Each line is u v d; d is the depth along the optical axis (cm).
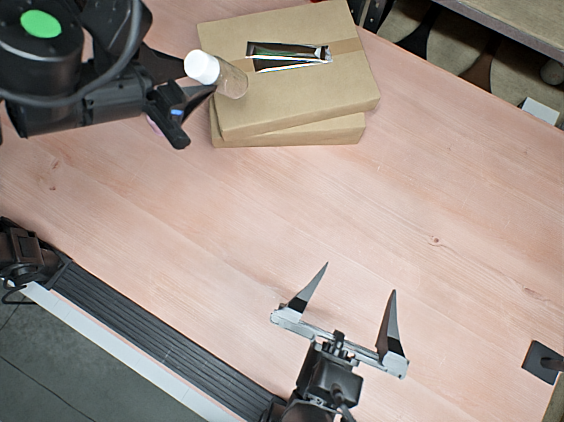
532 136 83.4
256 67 69.2
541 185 80.6
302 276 75.1
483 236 77.6
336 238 77.1
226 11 90.4
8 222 75.0
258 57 69.6
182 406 138.4
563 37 73.7
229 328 72.5
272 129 70.7
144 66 40.8
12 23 25.3
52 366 141.1
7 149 80.9
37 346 142.8
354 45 71.9
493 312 73.9
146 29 31.4
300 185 79.8
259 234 77.1
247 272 75.2
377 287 74.8
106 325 70.4
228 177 80.1
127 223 77.3
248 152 81.5
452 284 75.2
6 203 78.0
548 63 111.4
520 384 70.8
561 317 73.9
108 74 27.5
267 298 74.0
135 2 25.1
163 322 71.3
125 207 78.1
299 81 69.4
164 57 41.5
